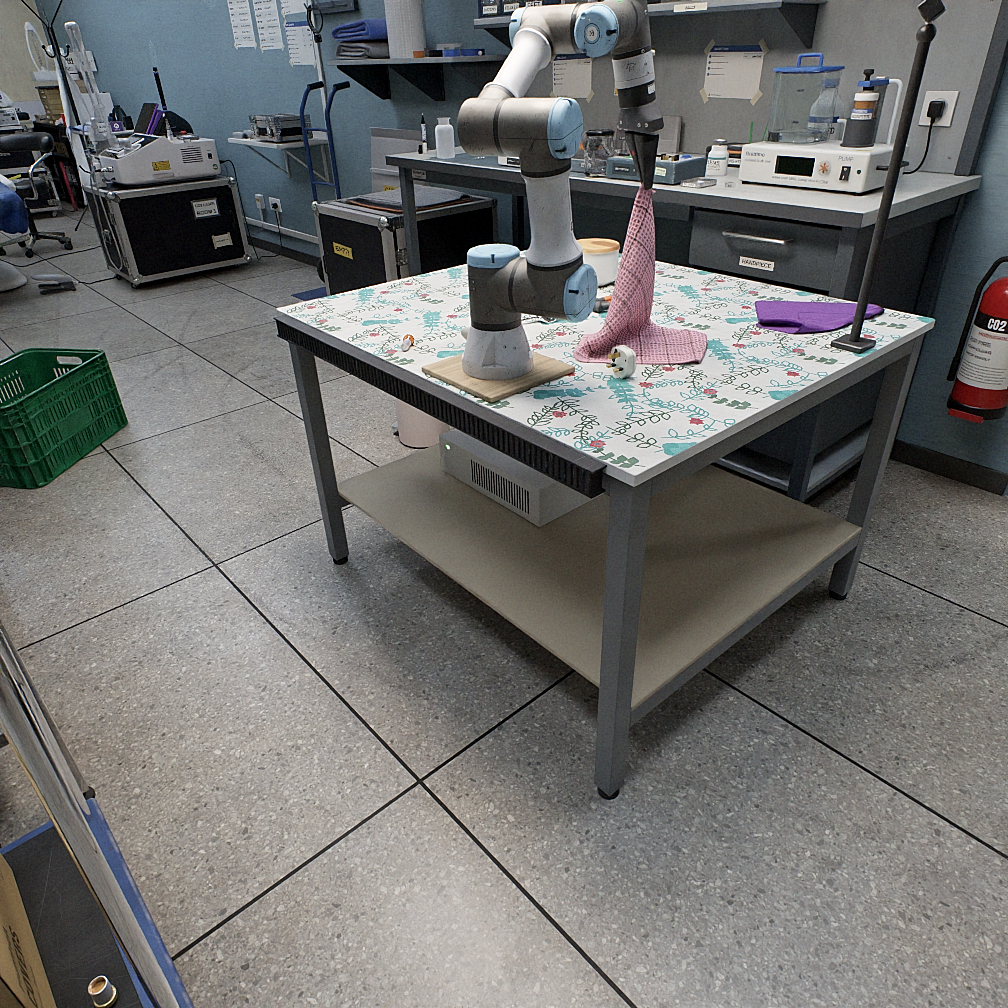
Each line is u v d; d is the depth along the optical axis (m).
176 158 4.522
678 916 1.201
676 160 1.997
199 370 3.410
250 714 1.601
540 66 1.098
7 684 0.624
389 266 3.079
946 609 1.827
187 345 3.719
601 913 1.209
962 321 2.178
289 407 3.015
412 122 3.721
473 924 1.200
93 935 1.037
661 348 1.379
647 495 1.042
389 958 1.158
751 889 1.236
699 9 2.131
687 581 1.581
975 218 2.056
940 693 1.593
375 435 2.767
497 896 1.238
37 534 2.247
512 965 1.144
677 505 1.845
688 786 1.412
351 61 3.405
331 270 3.465
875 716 1.544
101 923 1.051
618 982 1.119
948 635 1.747
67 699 1.655
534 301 1.159
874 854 1.282
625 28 1.062
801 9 2.069
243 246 4.949
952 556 2.013
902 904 1.207
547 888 1.248
